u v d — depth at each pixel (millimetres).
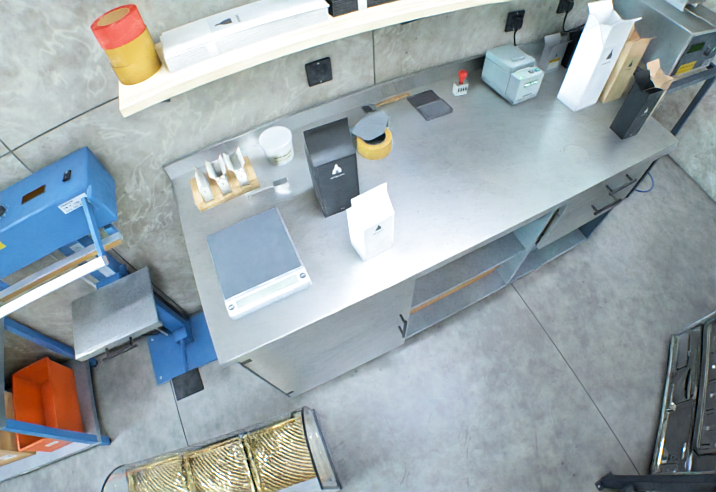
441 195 1083
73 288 1330
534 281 1903
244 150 1217
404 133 1221
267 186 1098
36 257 901
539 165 1132
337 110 1274
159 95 712
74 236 924
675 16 1096
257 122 1181
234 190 1087
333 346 1225
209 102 1040
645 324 1740
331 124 840
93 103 858
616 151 1160
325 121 1269
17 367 1505
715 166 2029
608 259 1946
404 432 1567
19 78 699
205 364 1747
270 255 952
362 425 1590
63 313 1405
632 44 1060
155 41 822
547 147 1172
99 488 1438
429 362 1721
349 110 1293
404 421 1591
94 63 781
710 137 1984
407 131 1226
